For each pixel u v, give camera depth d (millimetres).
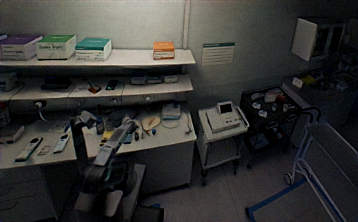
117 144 685
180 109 1598
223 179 1534
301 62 2359
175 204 1275
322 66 2619
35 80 1191
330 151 1177
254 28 1918
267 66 2118
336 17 2497
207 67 1804
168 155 1251
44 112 1273
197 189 1420
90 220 533
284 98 1905
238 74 1972
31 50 1056
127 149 1109
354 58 3040
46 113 1268
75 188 1265
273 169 1655
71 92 1151
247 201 1336
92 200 561
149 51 1509
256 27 1926
